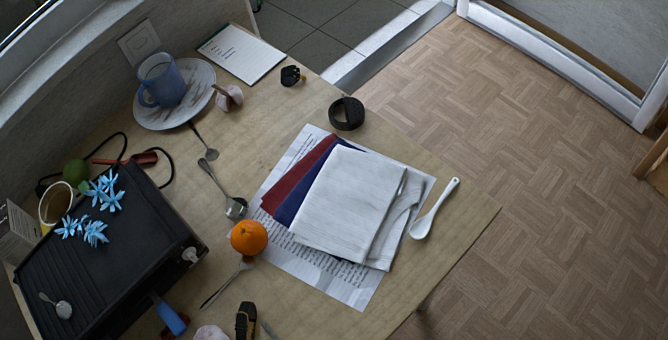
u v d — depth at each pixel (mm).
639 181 1455
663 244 1312
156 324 633
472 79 1771
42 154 787
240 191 741
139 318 639
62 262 594
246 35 931
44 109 733
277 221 693
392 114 1714
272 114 816
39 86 670
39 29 681
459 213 683
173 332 577
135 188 646
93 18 751
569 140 1581
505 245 1405
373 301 627
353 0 2098
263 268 668
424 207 694
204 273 672
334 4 2094
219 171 765
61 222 633
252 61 886
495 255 1393
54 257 602
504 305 1304
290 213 692
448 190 694
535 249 1384
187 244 615
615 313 1225
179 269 647
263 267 669
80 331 537
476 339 1262
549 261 1356
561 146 1571
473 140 1621
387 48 1893
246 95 847
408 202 690
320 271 657
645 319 1189
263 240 656
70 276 581
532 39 1715
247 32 945
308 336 609
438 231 672
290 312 630
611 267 1309
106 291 567
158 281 634
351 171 709
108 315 553
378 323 610
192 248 622
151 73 827
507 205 1477
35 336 625
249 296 647
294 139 783
